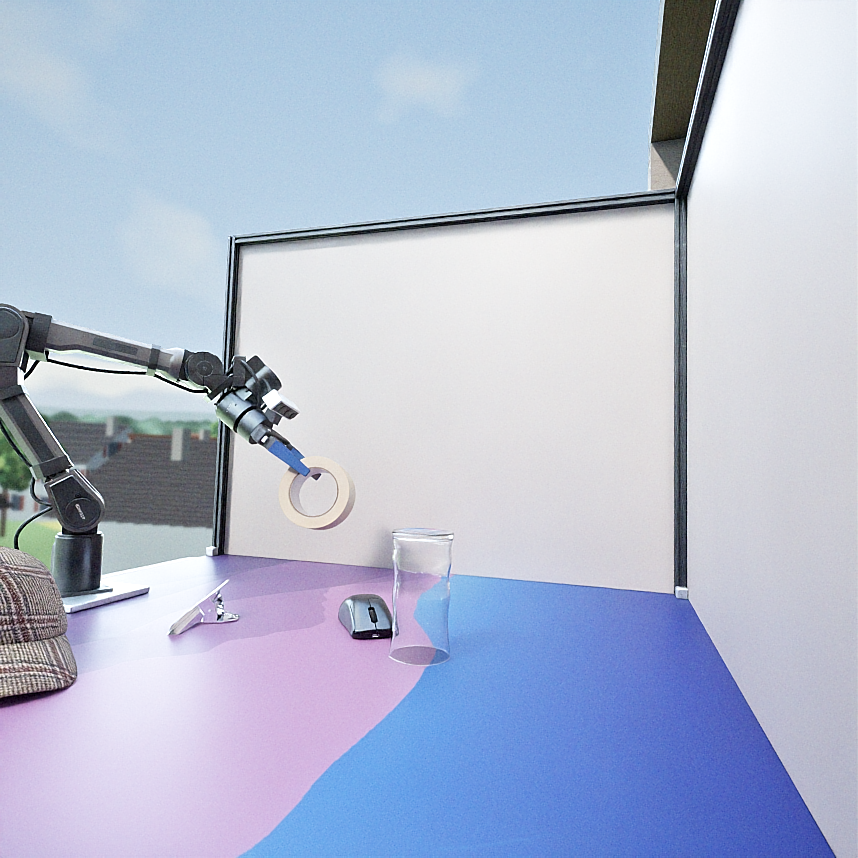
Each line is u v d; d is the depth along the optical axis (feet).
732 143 2.162
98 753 1.422
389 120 37.637
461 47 36.869
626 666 2.156
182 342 36.046
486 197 40.035
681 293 3.503
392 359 4.094
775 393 1.552
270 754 1.439
